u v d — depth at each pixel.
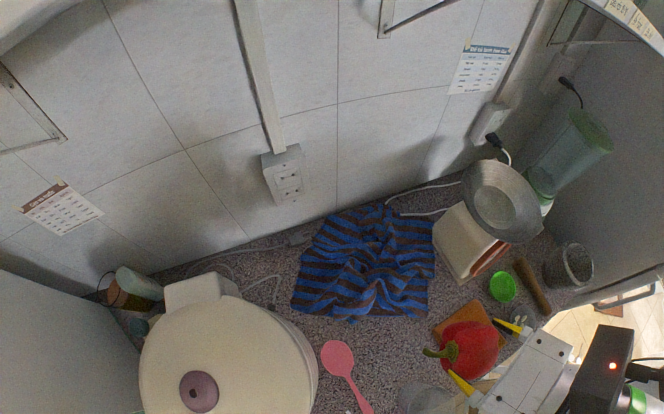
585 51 0.422
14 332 0.156
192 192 0.397
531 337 0.212
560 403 0.125
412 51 0.322
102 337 0.364
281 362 0.266
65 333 0.265
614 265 0.446
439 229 0.582
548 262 0.536
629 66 0.281
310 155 0.445
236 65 0.253
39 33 0.100
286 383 0.252
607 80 0.352
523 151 0.721
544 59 0.415
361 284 0.521
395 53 0.317
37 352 0.174
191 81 0.243
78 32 0.127
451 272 0.579
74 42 0.131
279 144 0.375
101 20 0.134
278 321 0.327
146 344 0.265
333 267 0.569
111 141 0.244
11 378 0.108
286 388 0.248
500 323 0.249
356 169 0.539
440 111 0.469
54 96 0.154
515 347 0.472
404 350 0.491
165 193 0.369
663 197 0.282
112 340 0.388
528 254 0.603
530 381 0.164
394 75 0.353
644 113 0.286
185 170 0.350
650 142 0.291
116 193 0.314
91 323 0.367
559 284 0.487
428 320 0.525
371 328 0.519
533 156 0.685
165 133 0.282
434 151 0.598
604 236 0.475
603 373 0.083
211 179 0.392
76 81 0.161
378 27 0.271
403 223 0.622
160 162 0.315
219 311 0.293
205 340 0.264
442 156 0.637
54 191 0.238
